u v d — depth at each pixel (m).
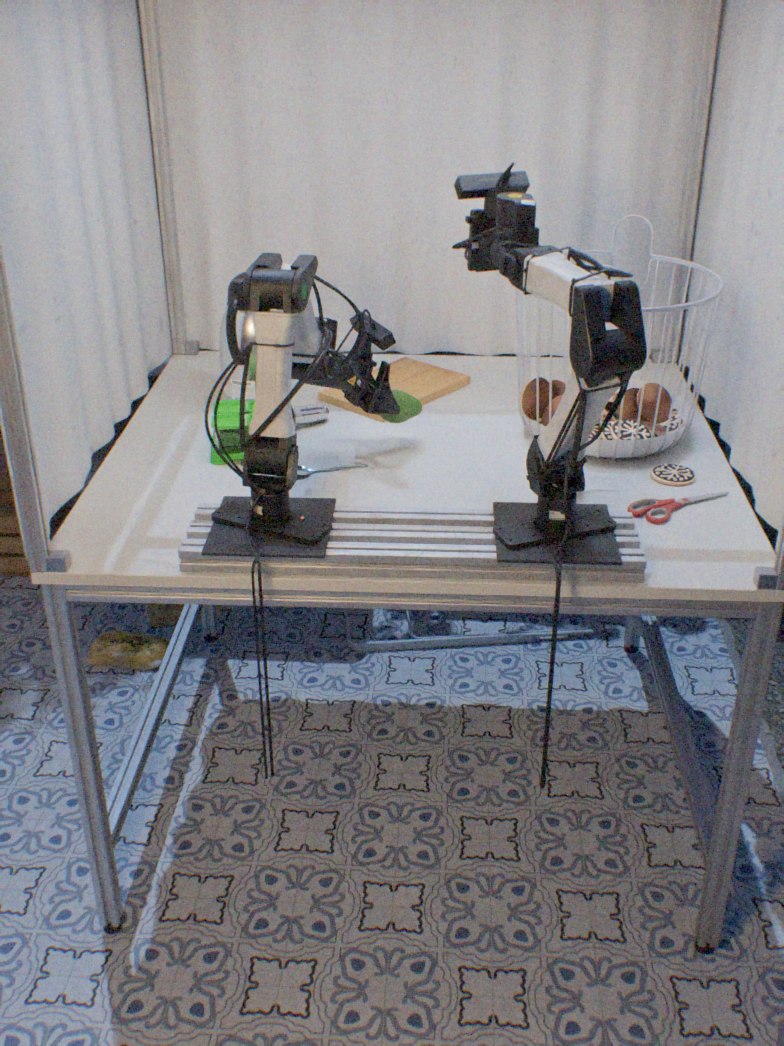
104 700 2.805
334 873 2.295
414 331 2.656
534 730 2.708
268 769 2.578
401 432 2.264
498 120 2.430
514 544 1.738
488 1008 2.009
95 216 2.111
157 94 2.397
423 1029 1.970
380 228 2.559
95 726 2.714
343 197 2.531
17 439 1.664
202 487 2.036
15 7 1.682
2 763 2.592
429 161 2.485
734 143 2.209
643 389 2.032
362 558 1.742
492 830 2.406
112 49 2.207
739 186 2.129
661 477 2.063
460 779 2.550
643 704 2.801
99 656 2.925
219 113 2.461
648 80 2.383
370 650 3.000
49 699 2.808
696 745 2.661
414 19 2.344
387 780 2.546
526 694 2.836
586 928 2.171
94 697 2.816
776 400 1.863
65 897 2.234
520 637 3.034
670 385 2.506
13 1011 1.998
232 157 2.503
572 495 1.761
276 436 1.743
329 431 2.266
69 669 1.862
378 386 2.051
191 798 2.491
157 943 2.134
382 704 2.797
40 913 2.198
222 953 2.114
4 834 2.389
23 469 1.687
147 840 2.375
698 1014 1.999
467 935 2.154
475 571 1.745
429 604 1.775
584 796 2.502
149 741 2.345
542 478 1.736
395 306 2.649
